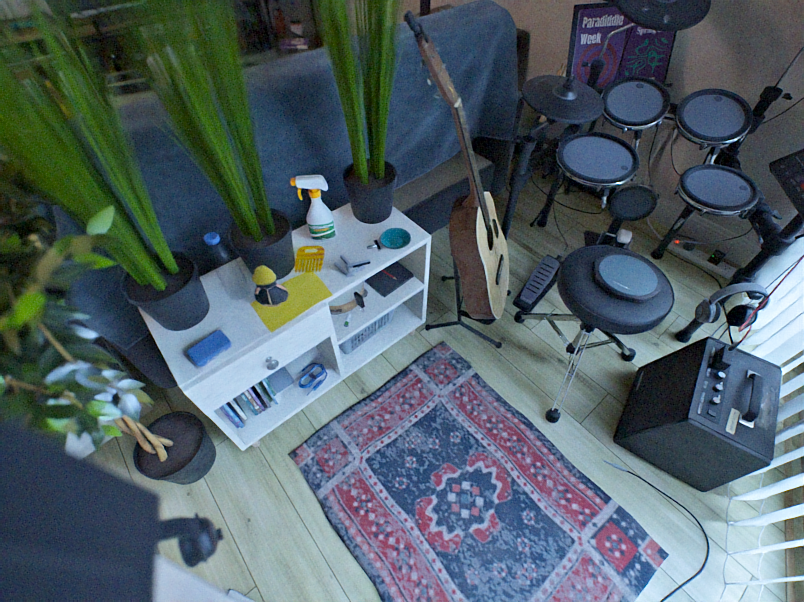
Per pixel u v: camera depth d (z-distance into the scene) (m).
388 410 1.507
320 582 1.181
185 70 0.672
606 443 1.431
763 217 1.329
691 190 1.323
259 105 1.149
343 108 1.085
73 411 0.645
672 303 1.191
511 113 1.855
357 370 1.621
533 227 2.161
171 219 1.177
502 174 2.138
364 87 1.063
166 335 1.043
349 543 1.236
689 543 1.239
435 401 1.528
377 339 1.575
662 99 1.413
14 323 0.664
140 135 1.011
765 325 1.535
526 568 1.194
